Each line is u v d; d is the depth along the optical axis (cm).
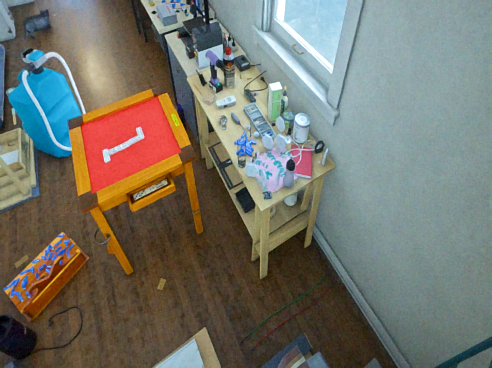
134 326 199.9
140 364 187.1
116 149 186.9
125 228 242.8
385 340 192.9
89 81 358.0
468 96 103.6
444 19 103.2
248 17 234.4
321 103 175.1
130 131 198.2
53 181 269.9
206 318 203.5
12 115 320.9
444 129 115.0
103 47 402.8
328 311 207.1
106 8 469.8
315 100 184.5
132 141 191.0
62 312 204.6
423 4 108.1
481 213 111.9
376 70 136.2
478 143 105.3
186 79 249.5
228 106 208.6
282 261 228.1
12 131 290.8
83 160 180.3
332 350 193.0
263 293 213.8
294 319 203.8
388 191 152.4
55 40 411.6
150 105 213.9
